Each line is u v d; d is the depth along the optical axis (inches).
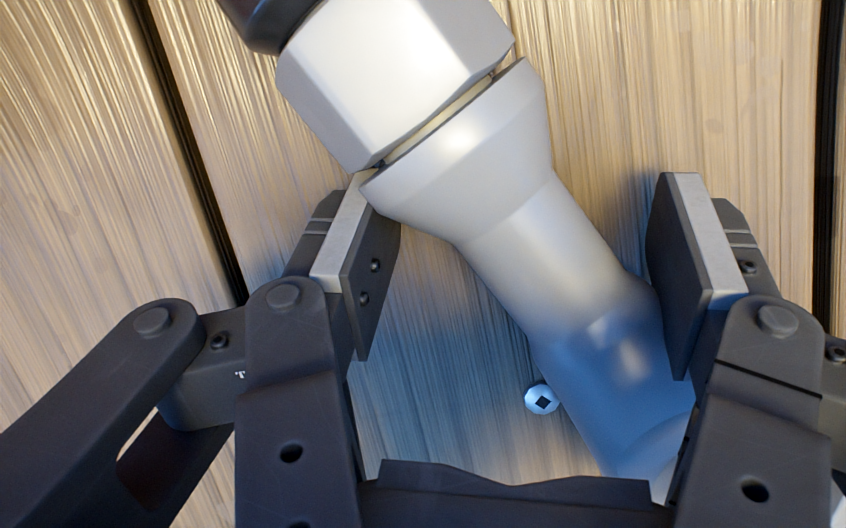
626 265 5.40
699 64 4.77
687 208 4.01
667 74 4.80
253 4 3.44
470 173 3.63
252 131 5.10
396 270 5.51
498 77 3.87
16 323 5.86
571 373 4.29
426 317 5.67
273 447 2.45
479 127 3.51
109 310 5.78
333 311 3.63
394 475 2.62
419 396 5.99
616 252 5.36
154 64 5.06
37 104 5.09
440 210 3.82
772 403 2.72
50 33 4.89
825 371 3.08
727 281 3.43
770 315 3.07
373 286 4.31
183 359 3.27
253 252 5.50
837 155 5.04
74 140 5.19
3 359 6.02
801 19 4.62
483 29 3.76
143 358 3.14
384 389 5.97
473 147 3.53
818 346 2.97
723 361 2.92
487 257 4.12
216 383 3.42
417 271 5.50
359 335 4.02
